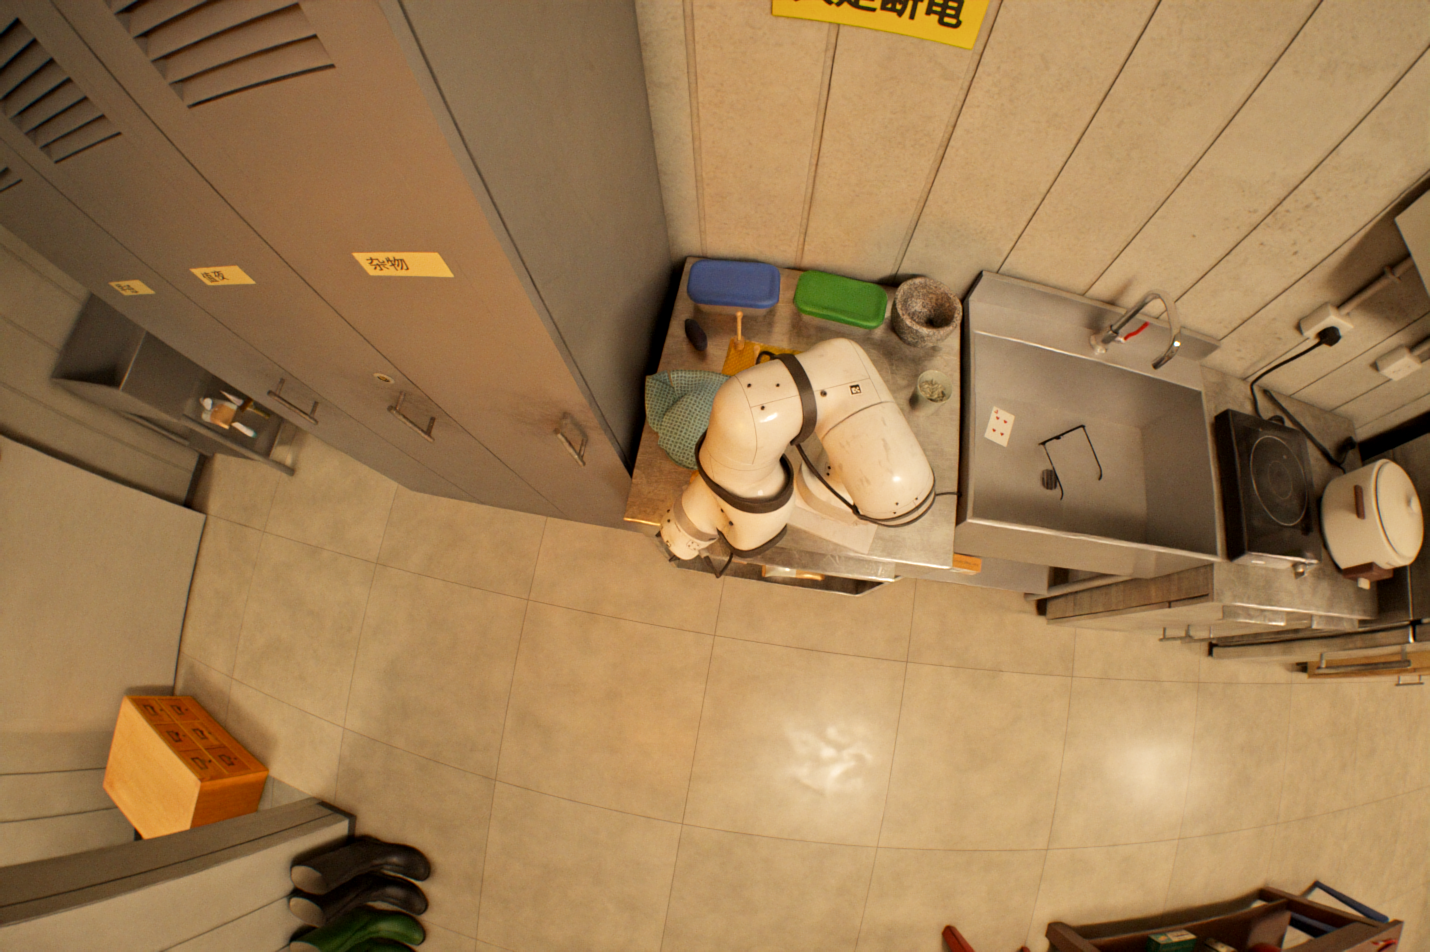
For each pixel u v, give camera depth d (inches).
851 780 61.43
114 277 19.84
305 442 73.28
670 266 44.30
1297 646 47.71
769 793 61.03
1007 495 46.43
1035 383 45.47
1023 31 20.22
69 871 19.89
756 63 25.62
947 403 39.88
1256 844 55.52
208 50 8.69
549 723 63.07
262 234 17.00
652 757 62.17
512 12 13.35
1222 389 40.92
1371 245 22.06
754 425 18.95
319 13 8.33
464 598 67.21
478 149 14.40
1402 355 28.00
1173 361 40.20
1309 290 28.44
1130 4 16.71
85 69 7.43
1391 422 37.82
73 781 42.28
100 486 48.34
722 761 62.13
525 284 20.14
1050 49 20.67
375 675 63.98
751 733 63.10
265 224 16.38
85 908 18.07
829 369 19.42
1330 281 26.68
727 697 64.31
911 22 21.34
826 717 63.64
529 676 64.65
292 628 65.28
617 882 57.52
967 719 63.33
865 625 66.76
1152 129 22.85
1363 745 58.32
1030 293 38.66
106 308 47.24
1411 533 28.33
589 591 67.74
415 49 10.21
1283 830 55.66
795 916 56.42
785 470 24.15
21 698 33.42
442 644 65.47
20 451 35.07
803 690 64.57
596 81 21.18
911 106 26.55
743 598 67.67
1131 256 32.69
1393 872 49.48
